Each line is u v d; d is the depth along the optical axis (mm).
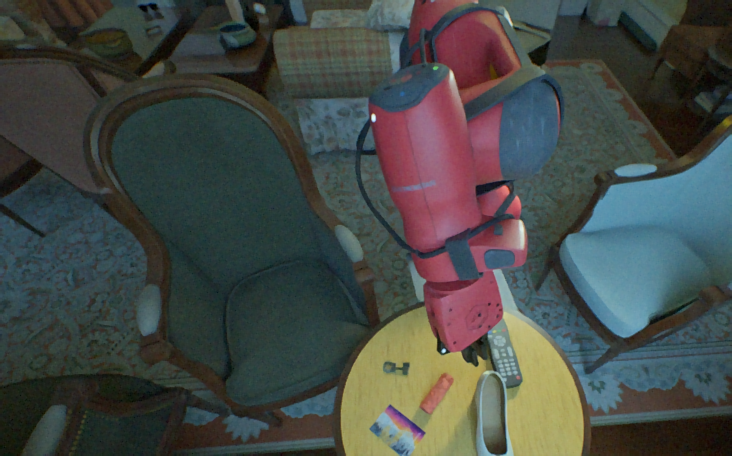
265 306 1064
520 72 289
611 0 3401
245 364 967
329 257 1121
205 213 958
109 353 1438
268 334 1011
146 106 756
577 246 1255
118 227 1835
